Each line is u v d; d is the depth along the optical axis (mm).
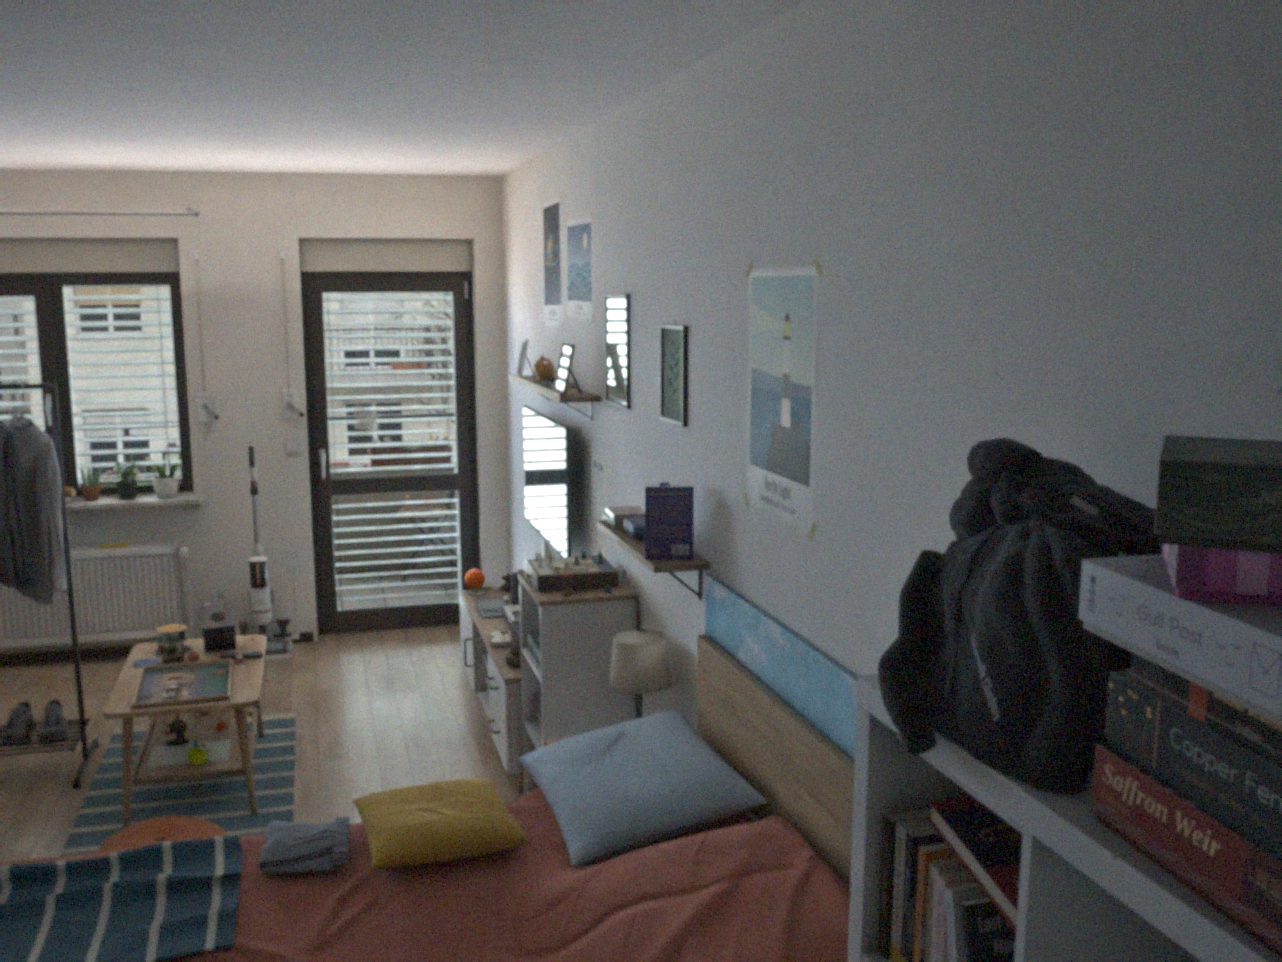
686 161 3377
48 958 2359
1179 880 982
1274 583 862
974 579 1279
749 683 2927
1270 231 1336
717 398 3217
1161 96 1496
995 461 1481
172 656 4724
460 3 2558
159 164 5749
